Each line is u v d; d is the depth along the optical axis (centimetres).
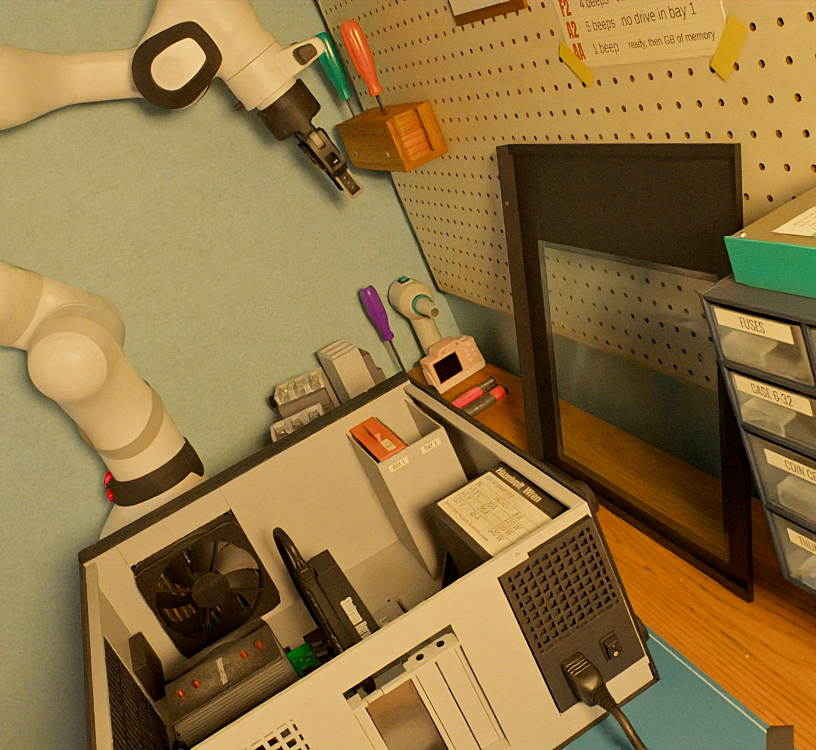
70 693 151.6
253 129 141.1
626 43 72.5
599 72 78.2
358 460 100.9
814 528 55.2
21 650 146.8
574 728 72.7
